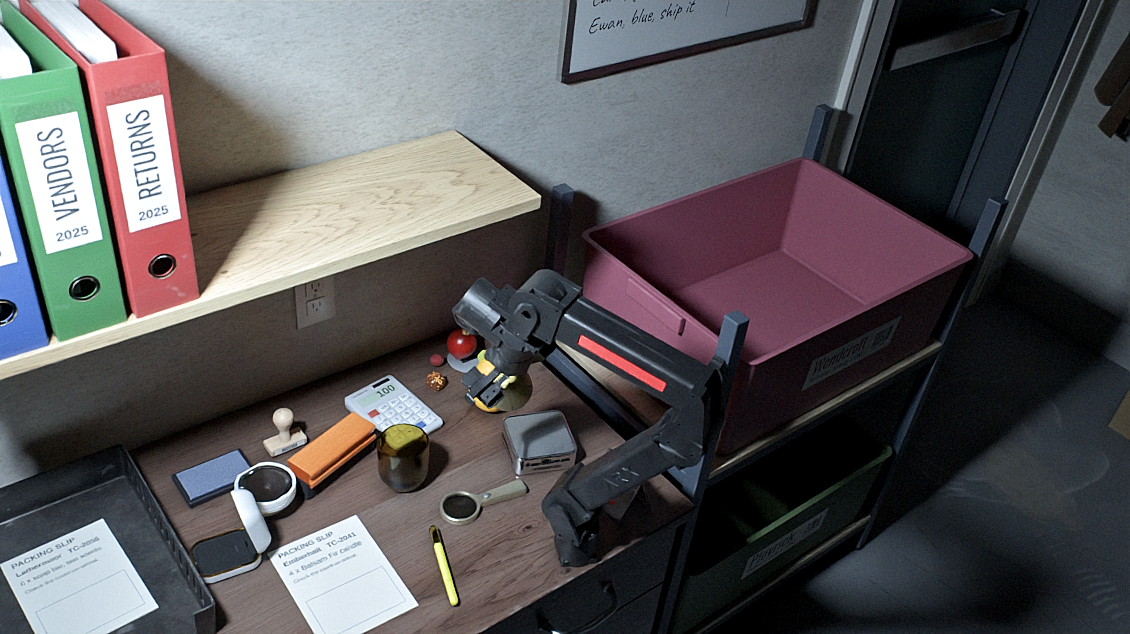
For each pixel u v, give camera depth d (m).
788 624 2.358
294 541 1.479
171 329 1.522
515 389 1.476
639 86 1.881
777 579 2.294
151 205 1.128
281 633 1.355
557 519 1.431
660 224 2.040
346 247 1.353
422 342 1.869
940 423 2.982
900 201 3.084
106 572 1.398
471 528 1.531
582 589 1.559
